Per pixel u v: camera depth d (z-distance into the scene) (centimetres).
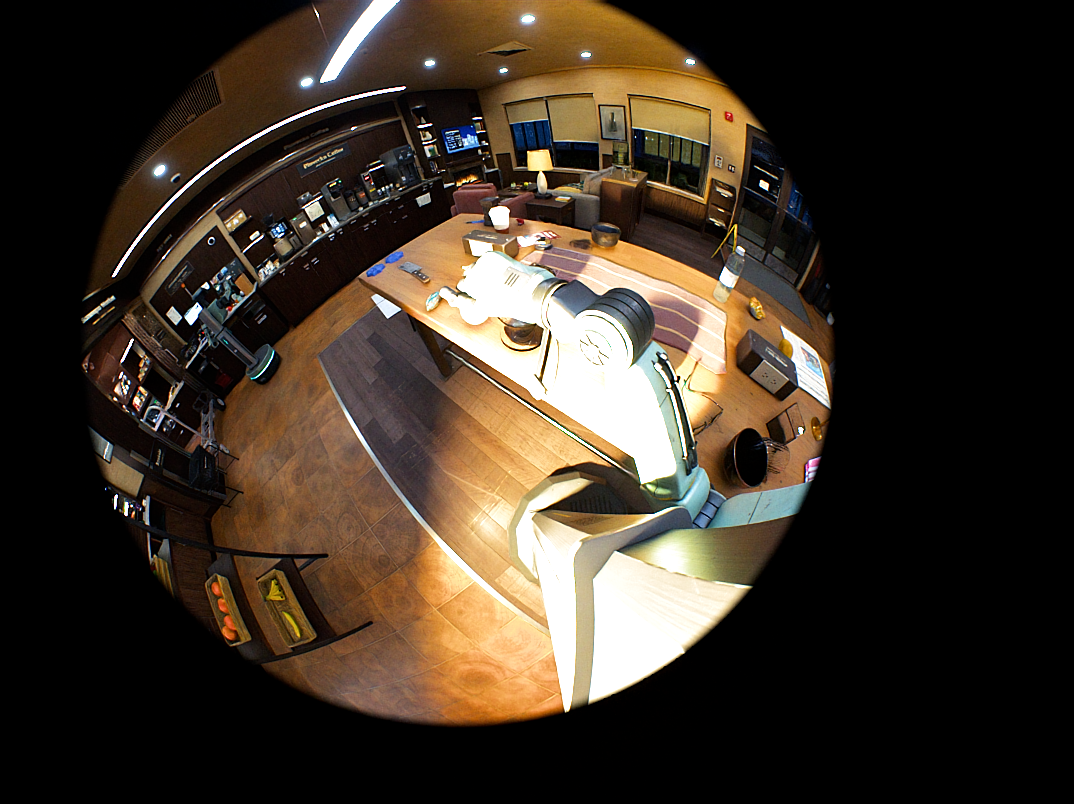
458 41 89.6
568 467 105.8
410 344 199.5
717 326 37.5
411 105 245.9
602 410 38.1
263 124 111.4
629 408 18.8
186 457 108.3
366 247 316.9
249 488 135.3
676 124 119.6
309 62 56.2
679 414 15.2
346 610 67.4
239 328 230.3
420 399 160.2
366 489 124.1
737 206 123.2
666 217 247.8
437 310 70.3
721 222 156.2
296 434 165.8
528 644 44.5
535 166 186.5
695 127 97.6
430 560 89.2
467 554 88.6
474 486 113.3
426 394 161.7
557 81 186.7
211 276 199.5
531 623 53.8
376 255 335.4
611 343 16.6
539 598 63.2
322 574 85.0
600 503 70.3
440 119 292.9
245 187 179.8
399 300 80.4
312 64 60.9
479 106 316.2
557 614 13.0
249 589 64.8
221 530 102.7
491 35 79.5
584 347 19.8
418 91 232.6
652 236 223.8
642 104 134.5
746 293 120.0
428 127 302.1
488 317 62.5
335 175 266.9
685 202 200.4
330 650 41.6
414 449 136.5
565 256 72.8
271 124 122.5
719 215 159.8
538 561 41.8
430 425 145.1
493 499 106.0
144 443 59.7
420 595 75.2
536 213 219.8
